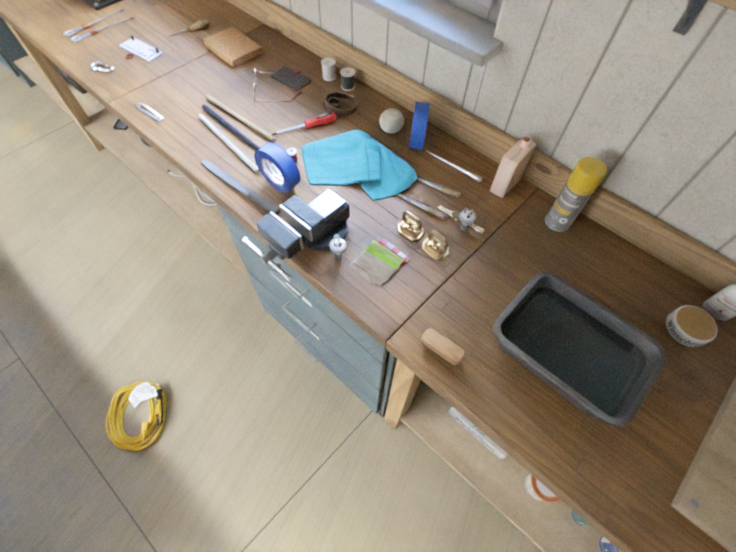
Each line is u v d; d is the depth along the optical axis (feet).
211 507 5.070
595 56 2.858
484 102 3.706
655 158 3.013
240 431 5.516
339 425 5.576
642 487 2.576
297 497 5.144
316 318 4.334
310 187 3.758
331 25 4.405
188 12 5.156
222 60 4.679
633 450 2.683
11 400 5.669
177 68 4.603
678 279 3.338
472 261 3.390
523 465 2.723
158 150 4.073
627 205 3.330
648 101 2.810
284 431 5.526
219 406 5.674
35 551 4.818
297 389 5.808
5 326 6.203
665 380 2.919
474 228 3.547
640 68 2.720
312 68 4.635
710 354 3.022
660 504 2.531
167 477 5.226
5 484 5.158
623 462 2.646
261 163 3.582
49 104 8.697
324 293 3.320
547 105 3.321
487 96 3.646
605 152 3.239
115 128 7.503
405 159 3.955
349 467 5.324
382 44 4.092
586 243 3.500
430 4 3.491
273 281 4.602
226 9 5.206
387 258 3.353
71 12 5.110
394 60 4.113
